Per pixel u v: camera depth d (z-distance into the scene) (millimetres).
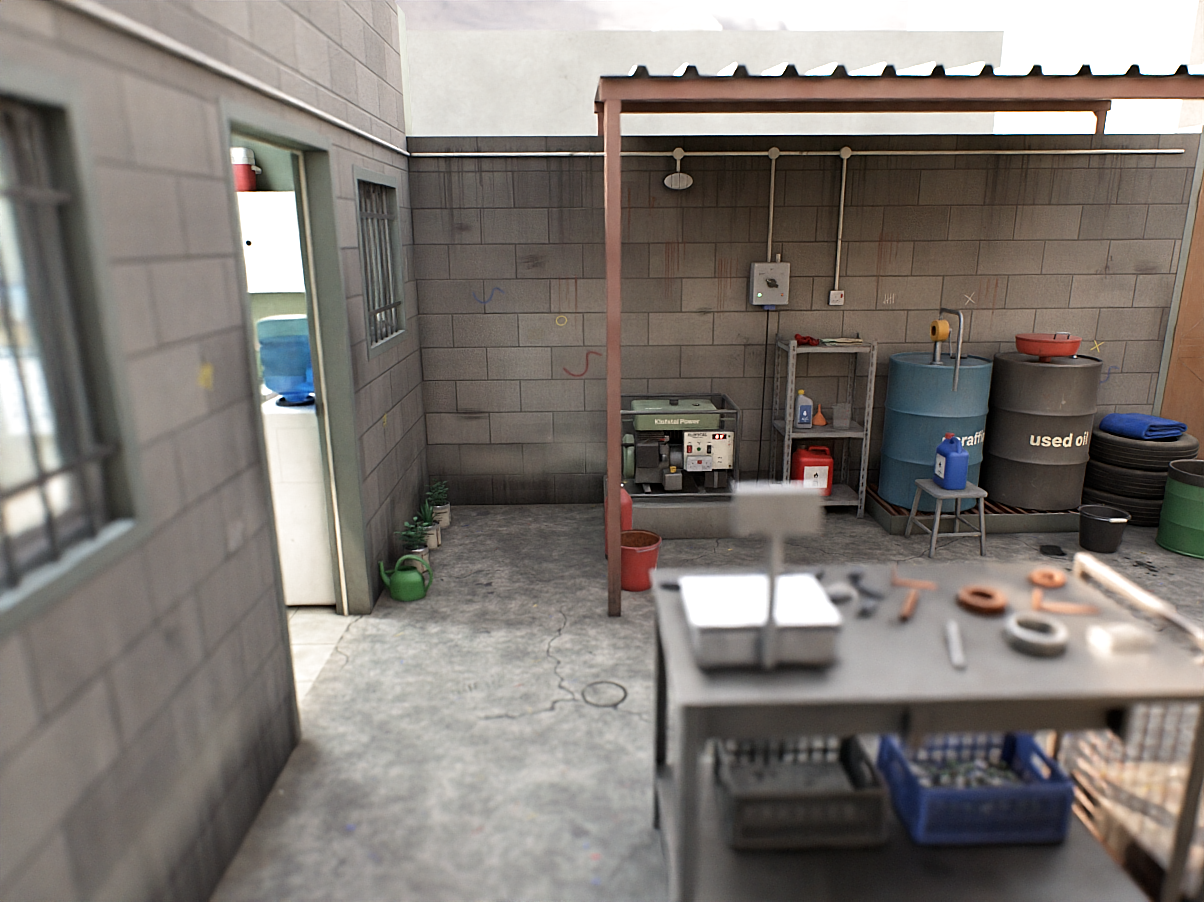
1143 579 4093
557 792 2560
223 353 2277
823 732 1729
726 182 4798
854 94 3168
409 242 4746
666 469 4762
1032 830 2061
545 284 4926
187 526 2059
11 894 1417
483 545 4602
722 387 5123
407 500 4603
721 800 2193
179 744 2004
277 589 2648
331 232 3321
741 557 4406
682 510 4632
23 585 1486
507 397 5104
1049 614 1964
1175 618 1857
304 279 3367
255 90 2526
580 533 4777
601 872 2238
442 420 5132
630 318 4994
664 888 2182
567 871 2242
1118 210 4899
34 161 1595
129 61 1822
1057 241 4938
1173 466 4548
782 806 2020
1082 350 5120
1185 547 4380
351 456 3572
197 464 2116
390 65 4328
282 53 2759
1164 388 5195
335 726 2913
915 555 4417
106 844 1697
